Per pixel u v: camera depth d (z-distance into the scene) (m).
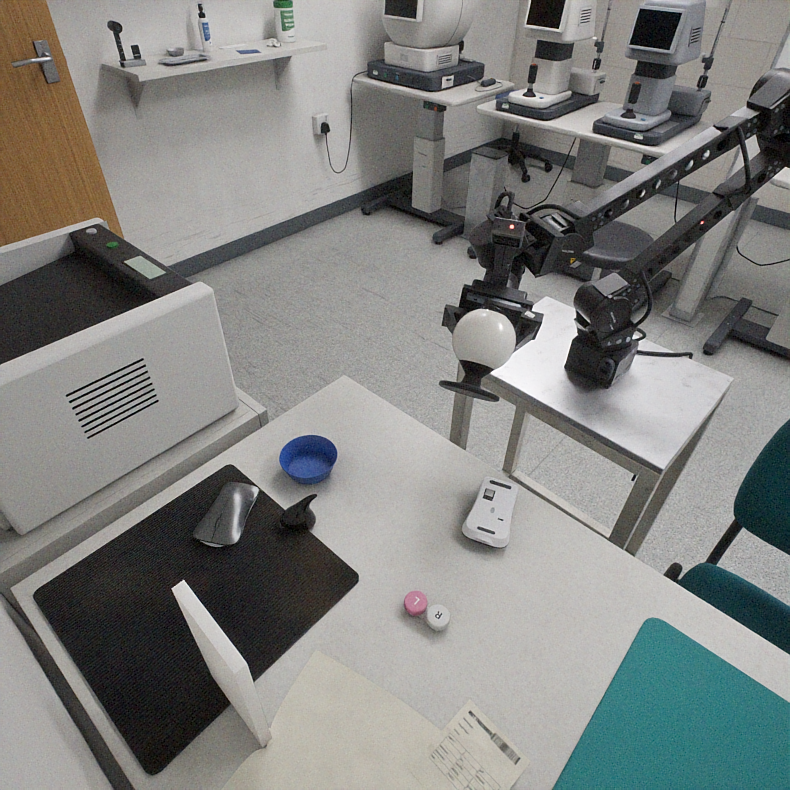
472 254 2.918
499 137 4.256
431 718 0.603
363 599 0.706
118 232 2.237
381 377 2.184
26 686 0.497
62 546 0.790
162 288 0.814
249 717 0.520
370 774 0.561
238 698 0.510
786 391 2.161
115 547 0.753
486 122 4.042
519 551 0.763
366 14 2.841
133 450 0.844
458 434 1.232
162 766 0.562
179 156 2.449
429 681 0.632
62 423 0.736
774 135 0.817
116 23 1.917
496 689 0.627
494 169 2.809
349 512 0.807
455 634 0.674
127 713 0.599
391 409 0.976
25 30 1.733
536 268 0.832
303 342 2.352
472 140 4.015
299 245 3.030
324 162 3.079
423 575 0.733
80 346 0.708
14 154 1.864
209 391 0.905
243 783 0.555
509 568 0.743
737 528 1.056
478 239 0.812
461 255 2.974
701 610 0.702
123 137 2.240
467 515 0.807
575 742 0.588
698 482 1.805
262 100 2.625
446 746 0.582
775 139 0.884
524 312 0.787
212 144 2.539
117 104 2.169
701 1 1.938
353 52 2.888
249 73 2.516
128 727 0.588
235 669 0.437
